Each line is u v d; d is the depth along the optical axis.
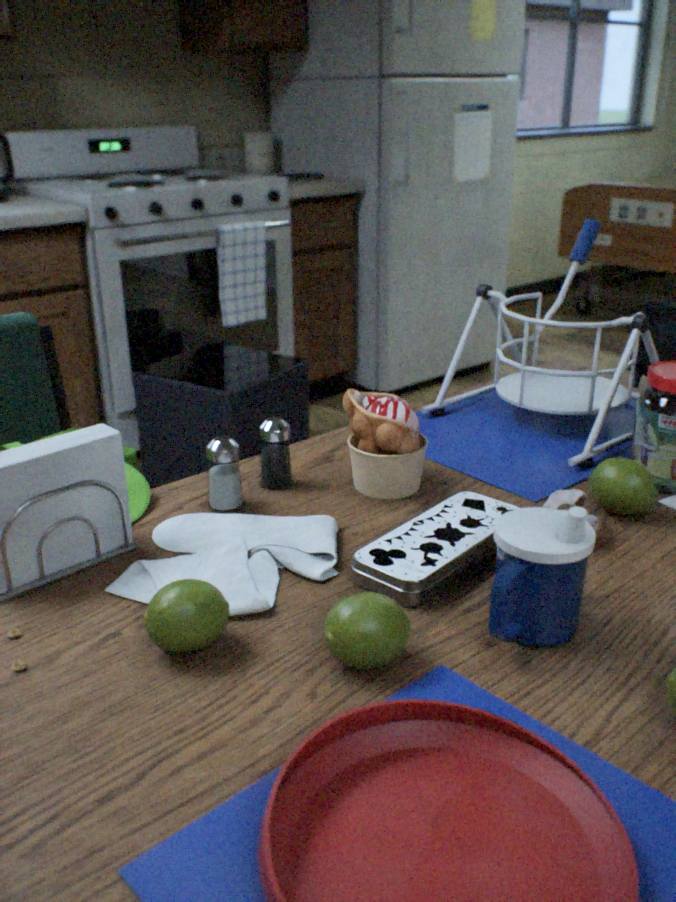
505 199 3.642
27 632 0.760
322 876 0.514
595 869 0.516
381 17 3.028
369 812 0.559
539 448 1.132
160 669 0.710
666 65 5.426
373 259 3.360
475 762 0.600
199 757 0.616
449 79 3.238
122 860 0.534
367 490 1.005
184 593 0.704
